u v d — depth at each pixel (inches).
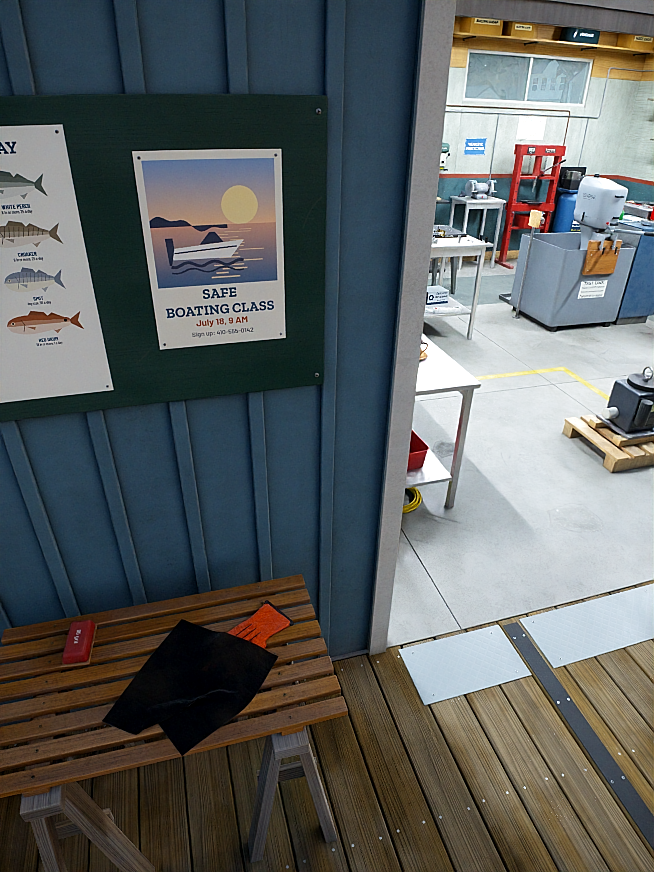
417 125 46.05
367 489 67.53
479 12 49.62
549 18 51.46
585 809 64.45
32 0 35.86
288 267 49.38
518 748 71.14
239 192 44.89
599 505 115.80
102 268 45.03
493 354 185.48
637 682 79.48
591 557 102.26
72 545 59.81
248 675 50.58
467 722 74.31
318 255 49.57
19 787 41.37
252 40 40.76
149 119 40.51
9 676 49.82
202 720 46.71
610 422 133.14
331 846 61.09
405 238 51.19
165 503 60.37
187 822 63.13
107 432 54.14
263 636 54.00
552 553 103.14
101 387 50.15
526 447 135.25
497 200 266.49
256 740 71.81
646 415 123.20
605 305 205.16
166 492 59.68
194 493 59.91
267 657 52.28
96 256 44.43
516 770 68.65
